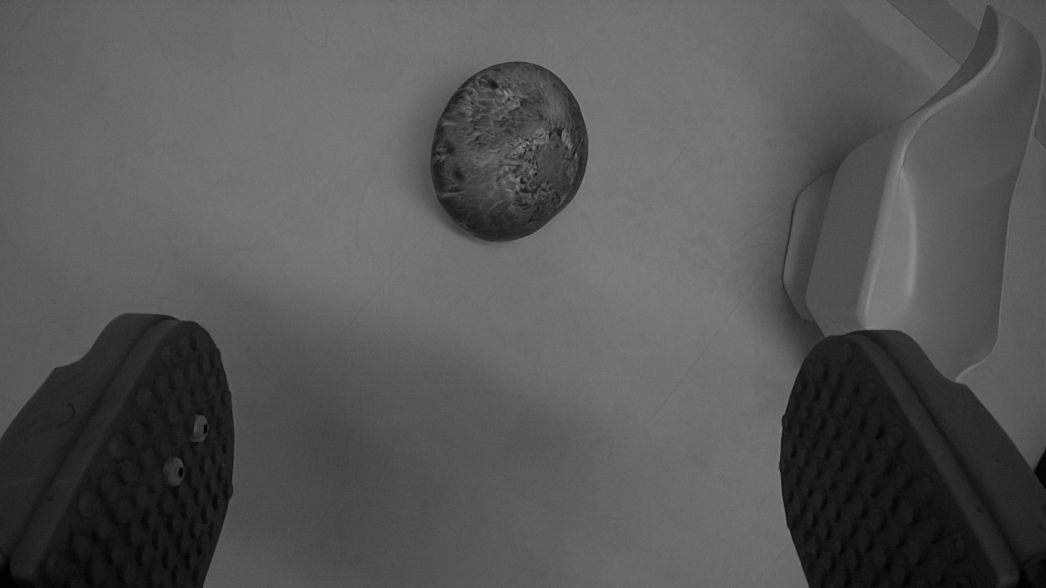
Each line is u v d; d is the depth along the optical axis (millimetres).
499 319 208
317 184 195
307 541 201
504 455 211
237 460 196
